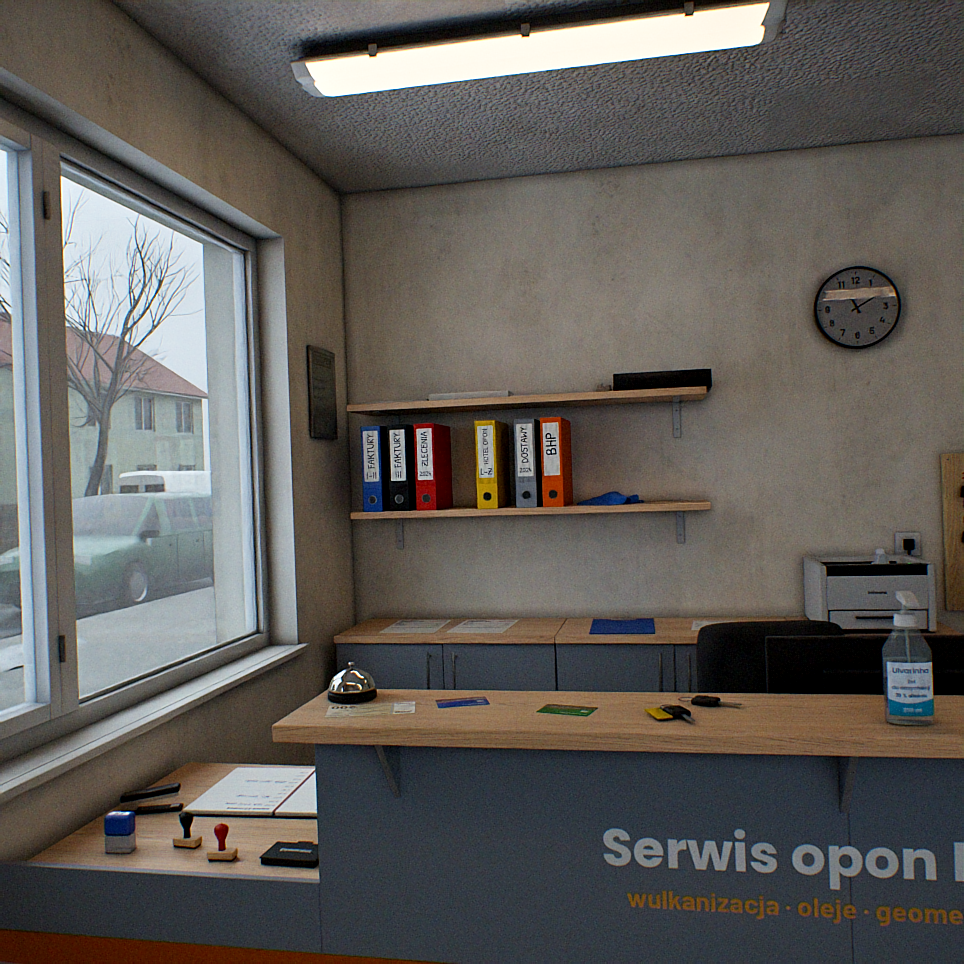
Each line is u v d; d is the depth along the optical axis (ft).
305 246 10.995
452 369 11.998
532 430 10.805
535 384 11.783
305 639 10.587
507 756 4.887
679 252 11.411
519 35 7.594
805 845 4.587
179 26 7.623
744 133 10.535
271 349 10.392
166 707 7.603
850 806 4.545
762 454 11.233
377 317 12.196
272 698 9.663
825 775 4.567
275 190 10.185
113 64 7.198
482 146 10.669
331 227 11.891
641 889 4.752
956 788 4.447
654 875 4.738
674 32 7.381
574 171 11.662
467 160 11.124
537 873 4.860
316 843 5.917
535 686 10.487
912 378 10.885
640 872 4.752
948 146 10.784
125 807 6.545
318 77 7.983
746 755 4.642
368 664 10.882
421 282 12.072
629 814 4.761
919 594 9.736
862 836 4.535
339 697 5.136
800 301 11.131
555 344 11.728
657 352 11.474
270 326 10.392
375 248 12.194
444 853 4.960
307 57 8.021
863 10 7.750
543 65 7.846
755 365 11.241
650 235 11.480
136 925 5.332
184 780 7.279
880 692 5.175
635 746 4.363
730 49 8.401
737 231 11.271
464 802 4.936
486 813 4.912
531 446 10.808
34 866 5.464
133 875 5.333
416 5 7.426
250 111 9.425
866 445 10.994
